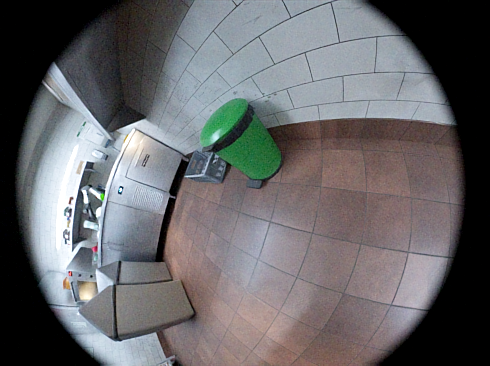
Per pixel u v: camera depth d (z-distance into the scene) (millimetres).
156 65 222
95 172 750
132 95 369
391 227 158
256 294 375
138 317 255
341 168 343
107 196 657
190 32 124
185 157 1388
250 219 555
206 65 246
